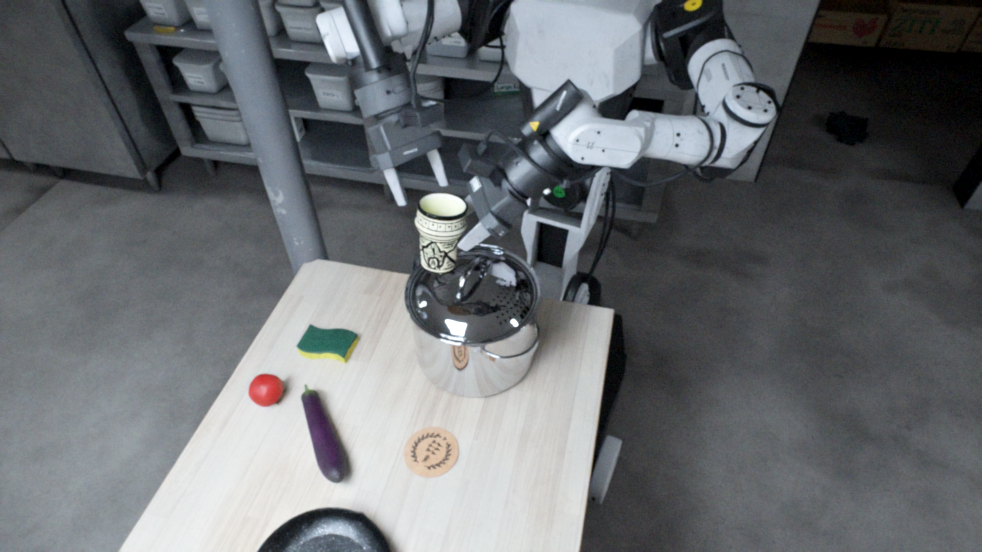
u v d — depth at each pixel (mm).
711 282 2578
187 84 2774
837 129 3229
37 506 1969
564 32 1160
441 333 1101
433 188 2772
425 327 1108
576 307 1377
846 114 3254
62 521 1934
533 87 1268
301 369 1275
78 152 2848
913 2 3425
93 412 2202
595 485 1822
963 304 2472
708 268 2634
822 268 2622
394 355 1296
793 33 2520
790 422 2124
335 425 1184
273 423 1190
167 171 3179
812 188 2990
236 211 2951
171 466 2053
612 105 1253
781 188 2995
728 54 1048
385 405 1212
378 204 2968
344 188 3058
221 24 1080
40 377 2310
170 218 2924
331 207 2959
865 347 2336
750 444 2070
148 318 2499
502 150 2908
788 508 1919
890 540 1849
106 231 2868
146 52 2632
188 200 3014
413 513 1064
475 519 1055
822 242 2731
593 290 2097
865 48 3935
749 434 2095
